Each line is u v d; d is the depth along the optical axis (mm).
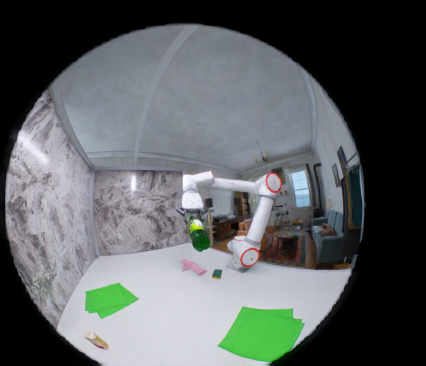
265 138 2081
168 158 3259
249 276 468
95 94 539
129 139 2037
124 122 1451
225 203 4432
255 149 2796
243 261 450
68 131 253
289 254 1368
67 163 372
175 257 945
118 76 437
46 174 178
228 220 3723
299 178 2633
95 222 879
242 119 1577
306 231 1848
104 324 128
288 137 1664
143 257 948
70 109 455
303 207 2534
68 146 329
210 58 346
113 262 762
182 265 771
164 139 2337
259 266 532
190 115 1595
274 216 3620
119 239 995
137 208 1135
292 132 1384
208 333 164
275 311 144
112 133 1634
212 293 408
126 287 448
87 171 750
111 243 942
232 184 634
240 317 202
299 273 259
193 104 1306
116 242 973
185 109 1427
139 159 2807
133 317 231
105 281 451
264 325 107
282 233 1702
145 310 292
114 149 2244
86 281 370
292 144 1901
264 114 1235
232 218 3900
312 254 854
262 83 523
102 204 940
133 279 549
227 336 127
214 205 4077
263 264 539
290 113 838
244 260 449
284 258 1337
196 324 220
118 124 1445
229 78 657
